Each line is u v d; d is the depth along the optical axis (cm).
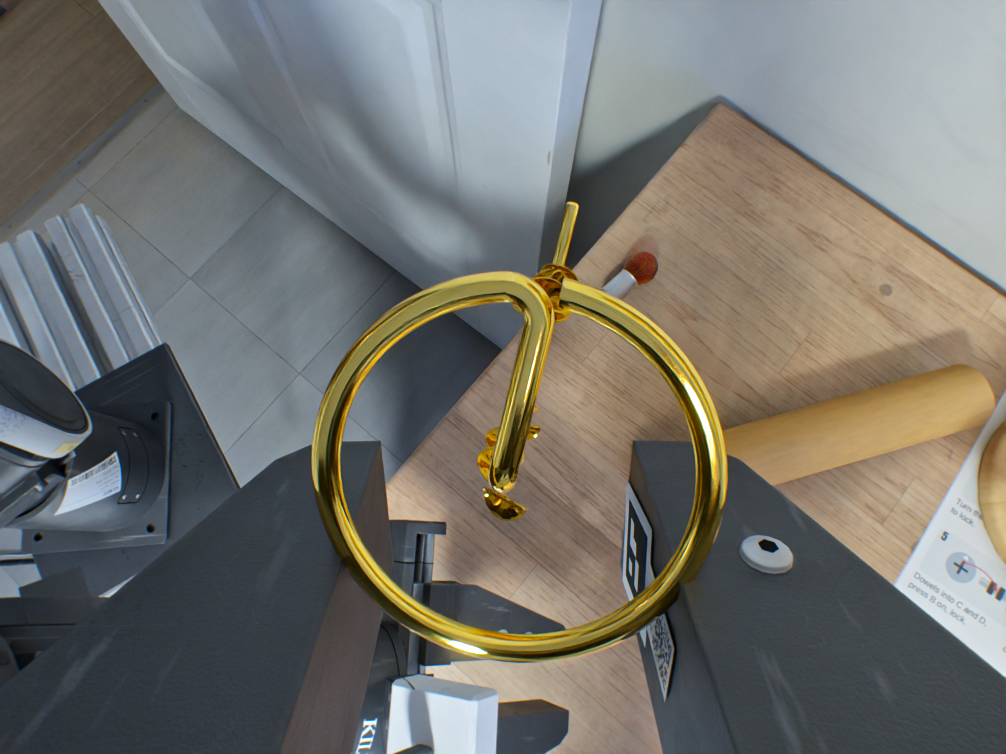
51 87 138.1
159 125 135.7
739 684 6.1
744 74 48.9
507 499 11.3
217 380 123.3
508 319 103.1
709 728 6.2
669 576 7.3
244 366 123.8
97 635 6.7
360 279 127.6
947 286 46.8
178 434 41.3
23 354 30.6
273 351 124.4
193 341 125.1
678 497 8.7
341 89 71.8
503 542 43.1
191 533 8.1
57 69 139.1
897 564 42.5
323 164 100.4
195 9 81.9
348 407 7.4
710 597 7.1
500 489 7.4
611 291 45.2
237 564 7.6
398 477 44.2
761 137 49.6
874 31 39.6
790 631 6.7
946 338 45.9
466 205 75.2
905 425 40.4
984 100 38.4
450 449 44.5
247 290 127.3
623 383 45.4
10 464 27.7
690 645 6.9
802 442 40.1
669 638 7.6
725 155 49.3
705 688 6.3
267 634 6.7
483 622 30.4
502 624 30.9
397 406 121.8
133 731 5.7
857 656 6.4
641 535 9.2
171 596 7.2
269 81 85.0
